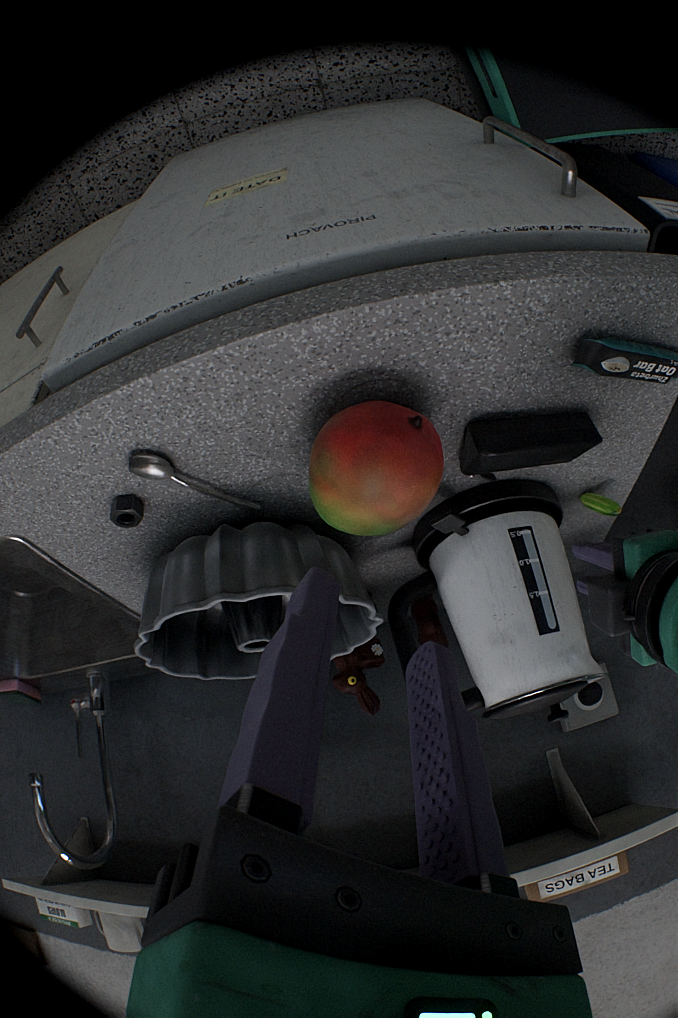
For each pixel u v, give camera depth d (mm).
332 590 156
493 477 468
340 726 760
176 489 385
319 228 316
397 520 344
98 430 296
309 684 111
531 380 361
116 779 747
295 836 64
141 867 674
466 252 312
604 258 277
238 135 599
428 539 545
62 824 710
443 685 155
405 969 53
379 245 297
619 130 552
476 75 510
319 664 120
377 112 546
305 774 89
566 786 636
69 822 712
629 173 643
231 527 431
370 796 710
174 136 589
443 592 525
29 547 380
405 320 286
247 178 419
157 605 404
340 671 614
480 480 484
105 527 401
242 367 290
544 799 677
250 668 595
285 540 424
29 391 365
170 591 389
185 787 736
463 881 93
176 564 402
